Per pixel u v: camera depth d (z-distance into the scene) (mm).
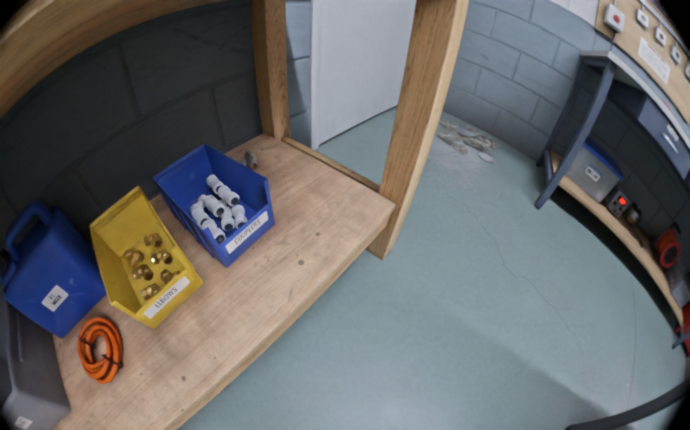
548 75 921
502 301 662
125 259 409
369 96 1250
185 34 404
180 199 500
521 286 697
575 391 400
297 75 793
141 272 379
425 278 717
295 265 449
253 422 423
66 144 287
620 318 536
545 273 731
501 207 961
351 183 610
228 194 478
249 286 413
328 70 898
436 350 568
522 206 981
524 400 435
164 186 445
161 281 391
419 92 370
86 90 273
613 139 763
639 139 575
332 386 505
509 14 842
